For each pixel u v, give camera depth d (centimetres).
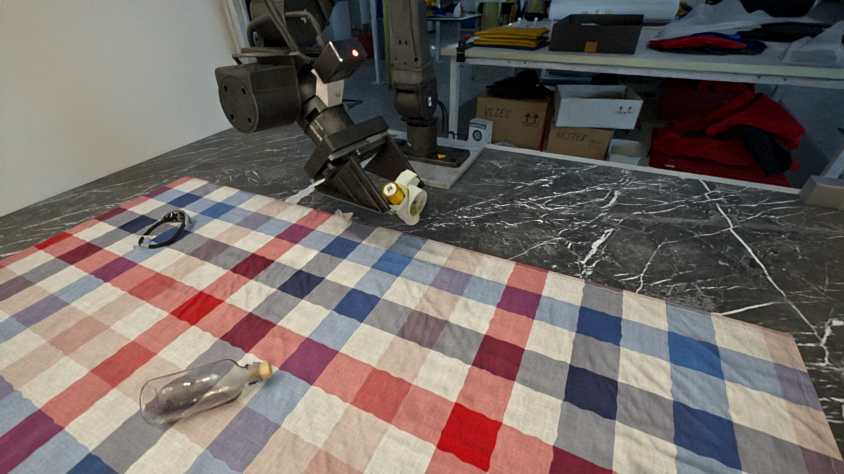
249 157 80.7
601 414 31.6
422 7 56.6
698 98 273.0
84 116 69.6
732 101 194.1
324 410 32.7
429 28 941.8
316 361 36.9
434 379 34.8
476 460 28.9
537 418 31.5
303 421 31.9
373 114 402.2
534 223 56.1
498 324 40.0
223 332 40.4
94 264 51.0
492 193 64.1
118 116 74.5
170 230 57.5
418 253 50.7
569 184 65.9
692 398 32.5
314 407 32.9
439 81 517.2
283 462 29.3
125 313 43.2
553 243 51.8
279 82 38.5
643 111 286.7
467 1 877.2
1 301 45.5
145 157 80.9
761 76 141.7
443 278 46.4
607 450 29.2
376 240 53.6
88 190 70.0
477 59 189.4
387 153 46.5
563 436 30.2
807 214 55.7
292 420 32.0
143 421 32.4
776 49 160.6
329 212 60.6
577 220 56.3
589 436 30.1
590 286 44.4
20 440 31.4
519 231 54.5
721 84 288.4
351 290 45.1
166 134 83.6
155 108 80.2
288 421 32.0
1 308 44.5
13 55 59.5
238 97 37.6
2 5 57.2
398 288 45.2
